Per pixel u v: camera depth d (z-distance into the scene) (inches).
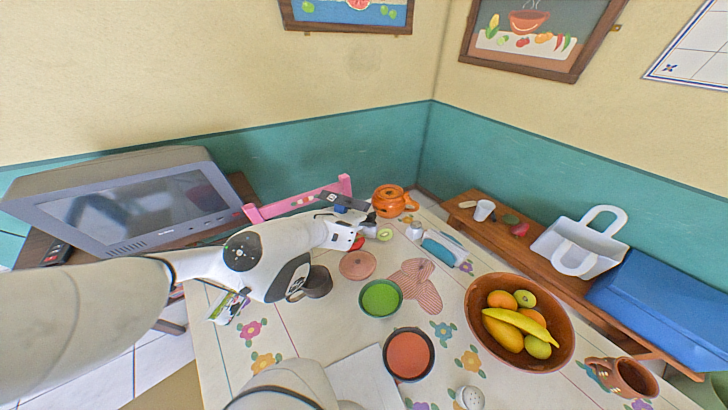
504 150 52.51
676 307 32.28
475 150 58.64
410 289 27.68
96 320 7.01
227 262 13.29
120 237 25.47
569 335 22.27
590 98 36.83
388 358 20.86
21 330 5.86
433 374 21.21
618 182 39.18
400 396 19.45
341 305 25.72
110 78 27.12
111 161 24.23
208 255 14.82
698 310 32.13
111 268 8.42
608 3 30.53
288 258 14.87
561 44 36.06
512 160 52.16
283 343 22.44
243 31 31.21
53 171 22.27
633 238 41.34
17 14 21.40
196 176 25.96
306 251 16.47
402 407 18.89
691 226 34.87
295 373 10.52
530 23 37.76
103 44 25.27
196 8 27.48
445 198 77.14
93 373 38.75
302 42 36.01
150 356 41.07
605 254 41.90
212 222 31.03
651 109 32.39
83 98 26.91
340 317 24.70
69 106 26.69
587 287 41.00
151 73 28.77
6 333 5.67
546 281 50.94
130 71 27.67
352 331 23.68
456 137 61.36
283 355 21.66
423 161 76.83
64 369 6.54
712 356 29.15
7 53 22.36
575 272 36.83
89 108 27.67
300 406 9.38
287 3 31.36
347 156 57.23
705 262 35.56
